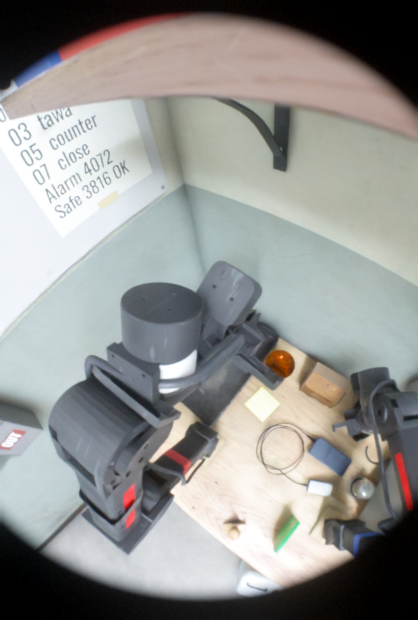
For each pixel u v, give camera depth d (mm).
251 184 429
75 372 595
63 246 394
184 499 578
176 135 450
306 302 574
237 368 762
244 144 369
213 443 539
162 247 621
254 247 564
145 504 289
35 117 245
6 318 365
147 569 930
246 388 728
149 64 51
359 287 420
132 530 253
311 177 335
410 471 226
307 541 465
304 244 449
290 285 572
